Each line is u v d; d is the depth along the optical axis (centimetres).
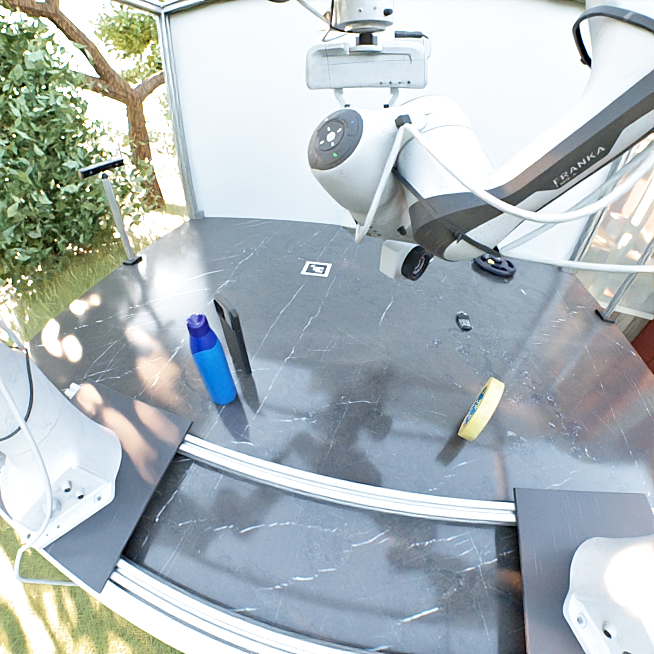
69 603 61.1
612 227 128.3
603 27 8.5
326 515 35.7
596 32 9.1
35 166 171.8
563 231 89.3
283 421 47.8
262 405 50.2
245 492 37.9
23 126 154.9
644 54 7.5
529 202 17.2
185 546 30.9
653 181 72.0
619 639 14.7
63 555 24.3
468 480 38.5
